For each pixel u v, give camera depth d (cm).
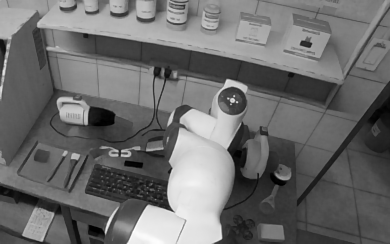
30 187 127.8
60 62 148.8
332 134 119.0
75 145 139.4
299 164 139.0
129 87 145.3
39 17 132.8
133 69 136.6
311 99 110.7
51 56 147.9
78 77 152.1
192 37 98.2
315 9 87.5
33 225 185.3
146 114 147.6
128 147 136.4
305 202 196.6
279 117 124.8
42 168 132.8
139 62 130.8
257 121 131.2
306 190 149.2
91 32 105.5
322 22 82.3
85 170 130.8
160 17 107.2
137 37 100.6
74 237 154.0
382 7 77.4
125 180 123.5
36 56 135.1
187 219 45.9
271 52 91.4
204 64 121.1
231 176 49.5
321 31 79.9
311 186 145.7
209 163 47.7
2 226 189.7
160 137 132.4
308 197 198.6
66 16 112.1
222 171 47.5
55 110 154.0
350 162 212.2
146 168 129.0
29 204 196.2
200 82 128.3
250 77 116.8
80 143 139.9
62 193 124.9
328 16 87.2
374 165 208.1
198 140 57.3
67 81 156.8
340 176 205.7
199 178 45.5
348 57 93.6
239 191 118.4
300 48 86.7
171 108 145.4
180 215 46.4
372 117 235.8
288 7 90.9
